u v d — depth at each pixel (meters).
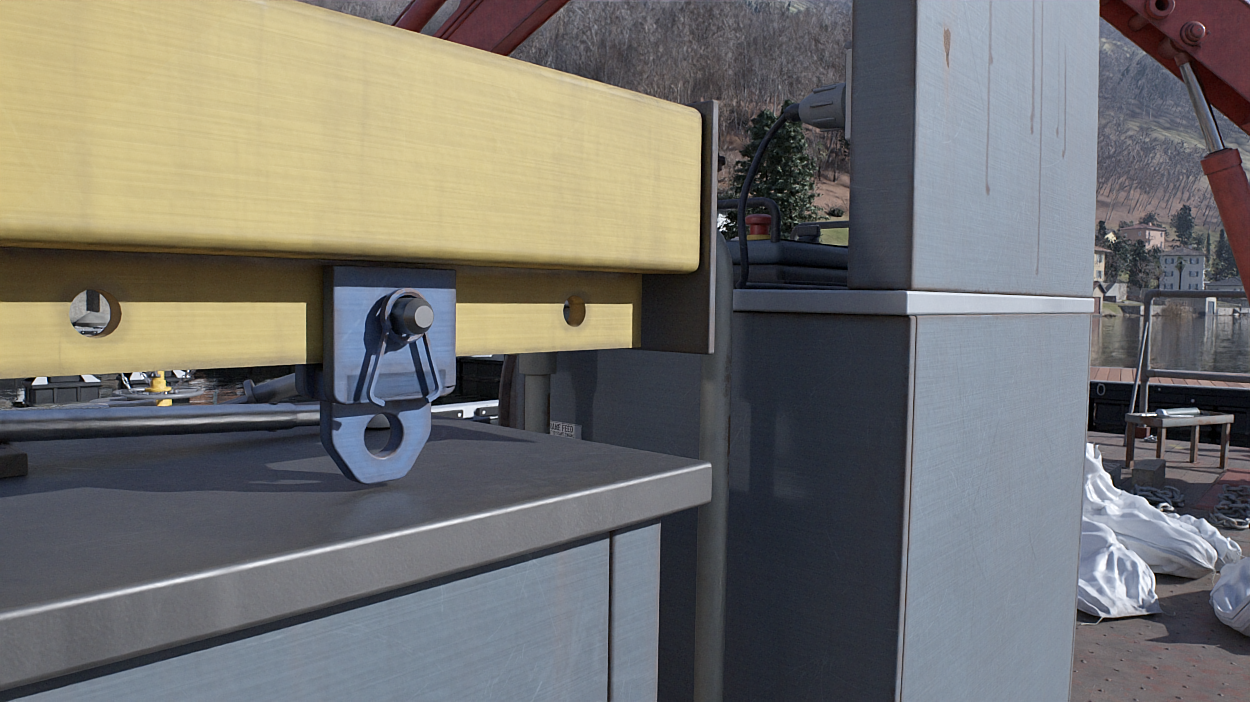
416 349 0.488
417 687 0.448
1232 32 3.707
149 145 0.351
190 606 0.338
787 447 0.789
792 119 0.871
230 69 0.375
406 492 0.487
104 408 0.573
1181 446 5.509
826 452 0.762
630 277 0.640
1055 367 1.022
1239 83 3.713
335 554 0.386
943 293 0.757
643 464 0.581
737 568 0.829
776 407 0.796
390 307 0.463
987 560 0.875
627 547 0.564
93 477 0.504
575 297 0.606
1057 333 1.022
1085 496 2.962
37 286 0.359
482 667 0.480
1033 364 0.957
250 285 0.429
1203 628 2.375
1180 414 4.805
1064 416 1.062
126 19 0.342
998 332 0.866
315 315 0.456
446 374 0.505
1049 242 0.983
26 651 0.295
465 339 0.531
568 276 0.593
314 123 0.406
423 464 0.569
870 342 0.732
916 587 0.743
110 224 0.342
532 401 0.908
